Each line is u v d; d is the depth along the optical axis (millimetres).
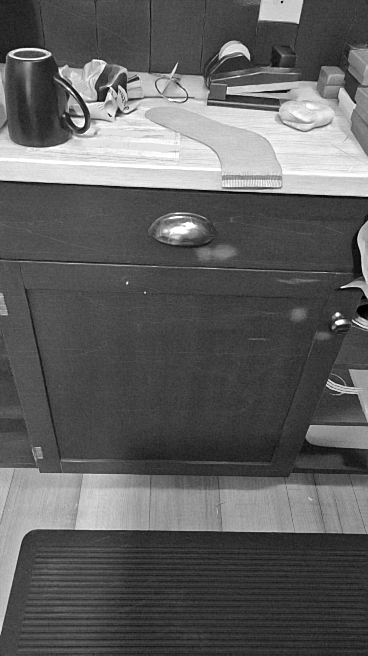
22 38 882
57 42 887
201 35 881
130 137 700
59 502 1237
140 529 1198
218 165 652
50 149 656
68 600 1072
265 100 820
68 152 654
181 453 1151
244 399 1015
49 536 1172
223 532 1203
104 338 889
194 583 1111
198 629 1046
